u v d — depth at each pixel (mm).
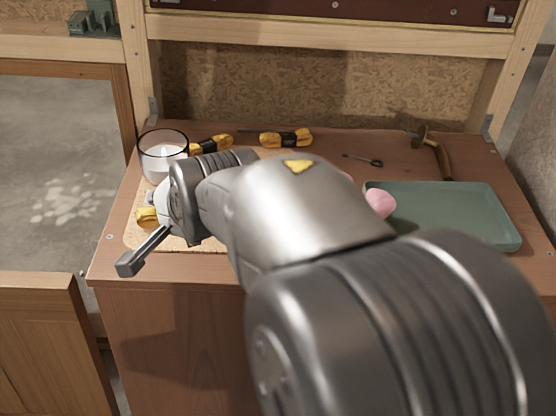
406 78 1017
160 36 884
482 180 893
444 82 1023
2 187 2088
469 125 1067
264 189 211
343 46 898
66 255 1830
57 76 928
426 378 138
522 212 833
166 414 940
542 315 153
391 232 193
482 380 142
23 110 2537
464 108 1064
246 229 210
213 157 363
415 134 937
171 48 971
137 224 750
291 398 151
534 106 942
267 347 165
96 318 1545
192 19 864
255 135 957
